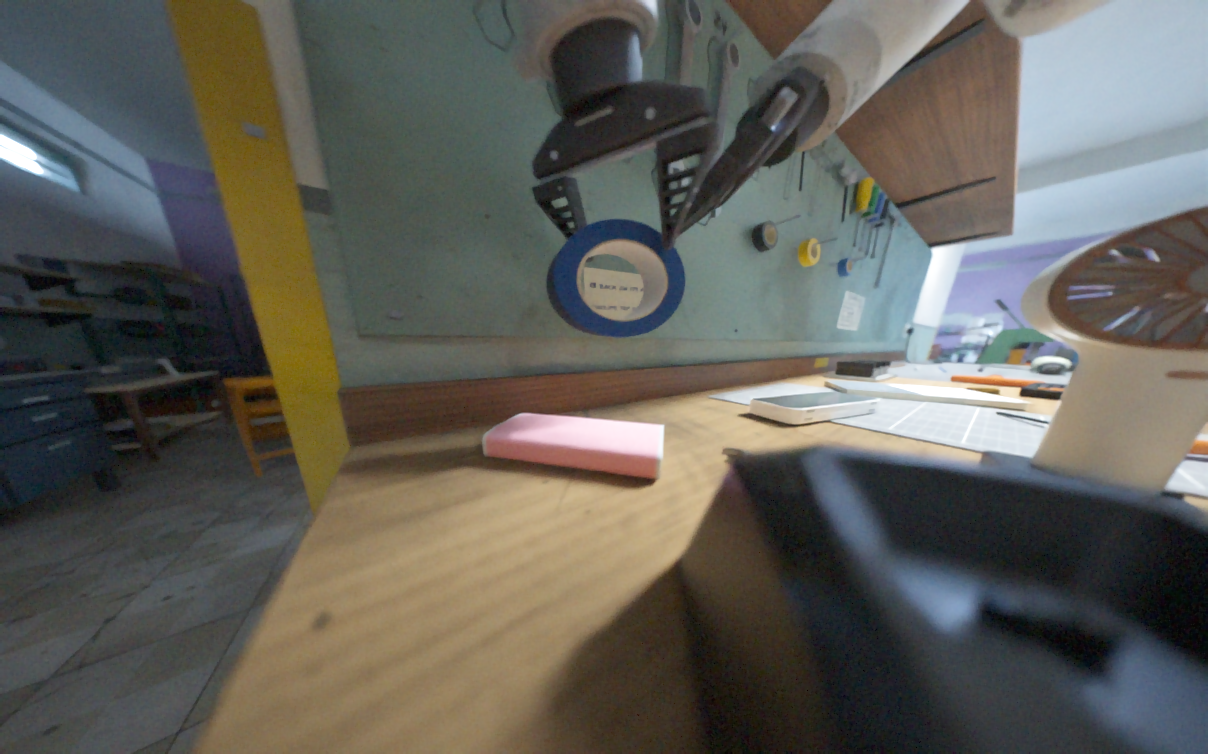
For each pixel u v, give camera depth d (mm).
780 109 162
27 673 636
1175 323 155
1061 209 3625
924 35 181
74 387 1236
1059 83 1875
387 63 213
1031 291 190
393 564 120
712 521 97
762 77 201
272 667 82
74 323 1981
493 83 253
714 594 82
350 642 89
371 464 213
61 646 692
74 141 2134
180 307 2621
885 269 1024
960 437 284
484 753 66
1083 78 1837
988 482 74
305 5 187
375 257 235
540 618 98
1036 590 64
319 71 196
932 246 1331
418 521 148
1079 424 179
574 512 157
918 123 604
